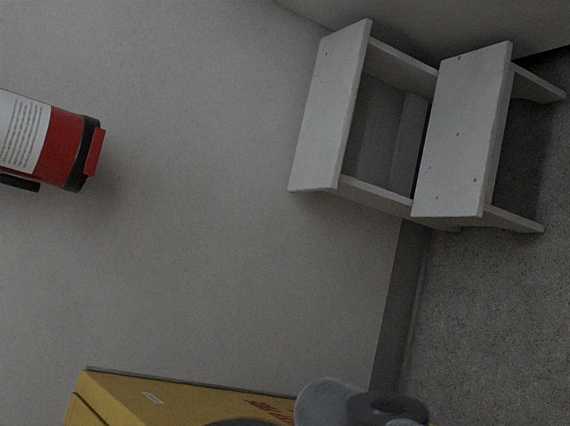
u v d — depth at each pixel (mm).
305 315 1628
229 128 1525
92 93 1364
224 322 1515
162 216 1440
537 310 1464
